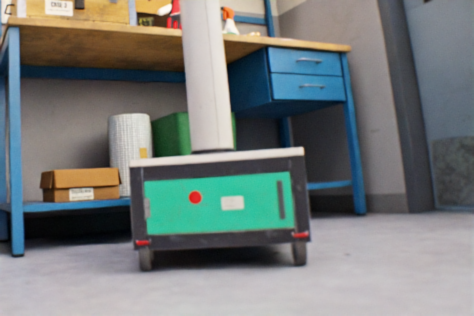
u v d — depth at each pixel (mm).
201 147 1227
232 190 1131
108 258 1418
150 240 1148
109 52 2060
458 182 1890
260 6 2868
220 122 1225
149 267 1140
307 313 702
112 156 2039
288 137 2671
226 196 1132
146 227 1159
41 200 2159
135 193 1175
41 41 1851
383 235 1438
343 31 2392
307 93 2119
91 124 2318
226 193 1133
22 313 817
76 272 1207
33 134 2202
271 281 950
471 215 1681
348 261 1081
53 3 1767
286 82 2083
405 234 1408
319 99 2141
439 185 1979
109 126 2074
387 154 2125
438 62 1993
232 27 2330
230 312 749
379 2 2169
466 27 1860
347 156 2364
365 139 2253
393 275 887
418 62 2094
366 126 2248
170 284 998
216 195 1137
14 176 1569
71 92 2310
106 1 1853
